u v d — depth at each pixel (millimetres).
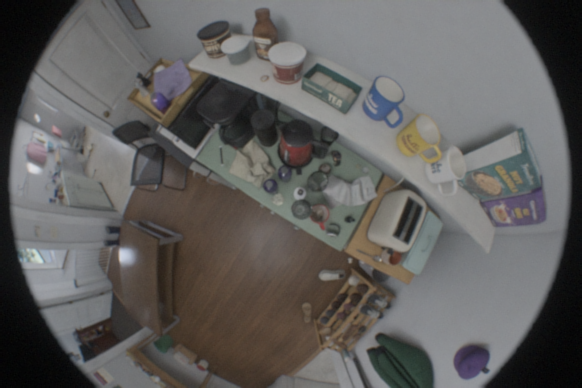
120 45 621
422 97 356
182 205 1701
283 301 1529
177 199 1713
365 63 384
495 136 232
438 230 680
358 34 307
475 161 277
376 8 210
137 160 1324
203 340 1408
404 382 311
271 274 1581
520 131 112
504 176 198
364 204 817
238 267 1593
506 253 335
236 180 843
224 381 1228
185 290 1534
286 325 1474
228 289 1550
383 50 310
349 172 844
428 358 370
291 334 1451
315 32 367
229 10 374
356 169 847
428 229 683
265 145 841
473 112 254
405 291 1006
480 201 357
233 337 1435
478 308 334
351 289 1467
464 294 493
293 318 1491
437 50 208
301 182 838
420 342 530
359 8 233
